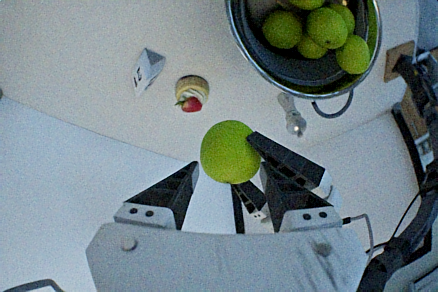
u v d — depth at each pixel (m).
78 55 0.225
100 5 0.154
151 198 0.096
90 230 0.359
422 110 0.187
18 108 0.236
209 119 0.505
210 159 0.157
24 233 0.176
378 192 0.484
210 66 0.329
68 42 0.187
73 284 0.229
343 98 0.436
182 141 0.609
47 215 0.264
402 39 0.169
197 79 0.341
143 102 0.401
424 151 0.753
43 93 0.264
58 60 0.210
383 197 0.460
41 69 0.203
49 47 0.171
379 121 0.541
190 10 0.210
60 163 0.349
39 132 0.304
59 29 0.152
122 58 0.270
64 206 0.320
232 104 0.452
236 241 0.051
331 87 0.235
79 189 0.379
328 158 0.700
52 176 0.316
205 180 0.847
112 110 0.404
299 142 0.715
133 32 0.226
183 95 0.339
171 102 0.418
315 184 0.118
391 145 0.479
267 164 0.134
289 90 0.232
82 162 0.414
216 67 0.333
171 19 0.220
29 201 0.228
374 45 0.158
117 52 0.254
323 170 0.127
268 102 0.453
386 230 0.398
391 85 0.345
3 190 0.154
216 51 0.295
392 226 0.382
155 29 0.232
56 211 0.293
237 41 0.187
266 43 0.259
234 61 0.322
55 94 0.286
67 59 0.220
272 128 0.585
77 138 0.418
